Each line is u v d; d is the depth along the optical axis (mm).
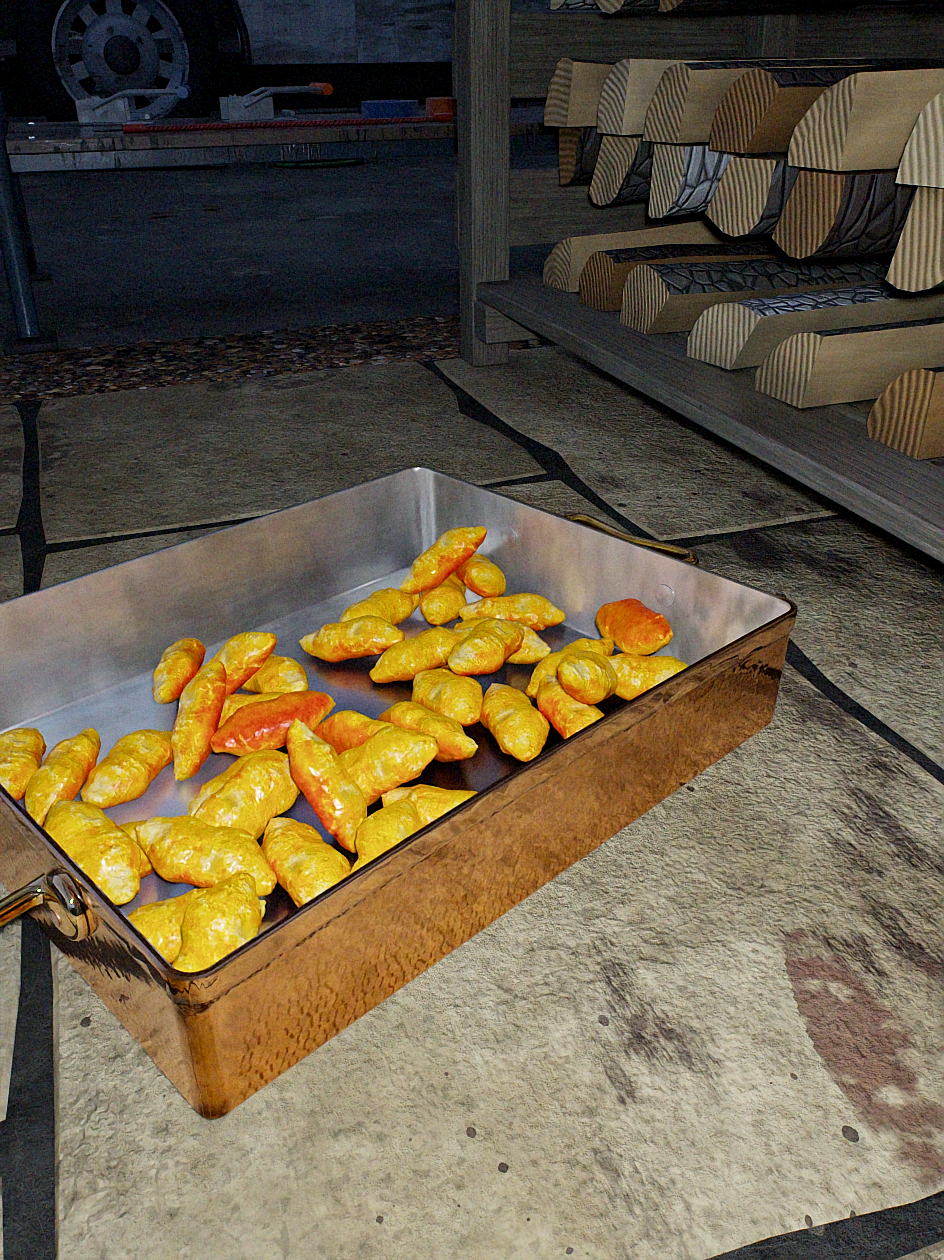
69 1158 405
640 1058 443
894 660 721
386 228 2420
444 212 2636
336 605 793
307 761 539
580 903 522
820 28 1280
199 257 2114
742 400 884
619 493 992
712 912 515
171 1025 400
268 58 3785
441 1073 437
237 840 514
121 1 3648
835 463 752
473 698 631
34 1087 436
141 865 525
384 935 449
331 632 708
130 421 1191
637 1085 431
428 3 3883
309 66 6614
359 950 440
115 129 1546
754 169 883
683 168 983
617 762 538
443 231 2375
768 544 886
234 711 632
